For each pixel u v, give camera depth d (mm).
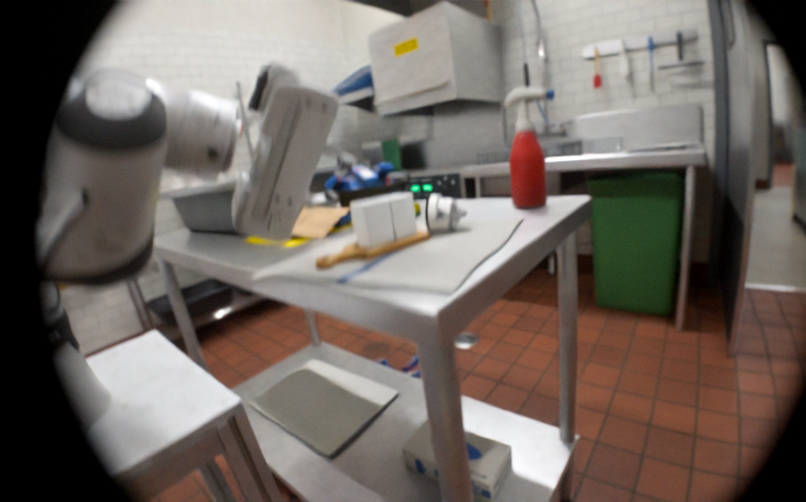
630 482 946
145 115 236
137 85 255
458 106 2697
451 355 364
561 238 559
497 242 460
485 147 2660
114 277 273
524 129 648
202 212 902
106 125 210
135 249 281
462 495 409
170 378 462
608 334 1739
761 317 1608
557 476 767
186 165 324
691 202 1474
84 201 214
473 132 2685
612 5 1939
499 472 743
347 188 869
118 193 235
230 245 714
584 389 1382
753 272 2110
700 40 1725
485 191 2136
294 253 567
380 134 3368
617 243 1836
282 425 1031
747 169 1206
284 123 373
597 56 2034
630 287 1865
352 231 683
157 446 329
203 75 2334
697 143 1803
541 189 664
